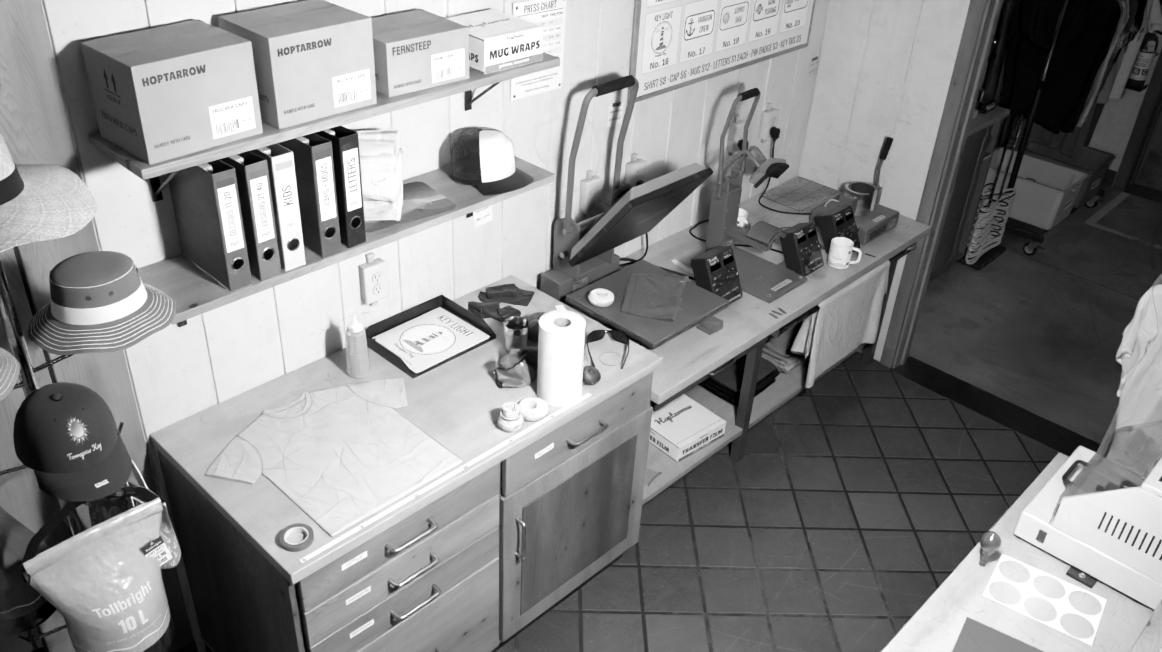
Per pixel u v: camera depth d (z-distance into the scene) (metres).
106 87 1.965
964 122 3.858
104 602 2.003
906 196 4.101
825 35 4.095
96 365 2.319
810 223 3.662
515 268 3.285
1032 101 5.205
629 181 3.503
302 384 2.708
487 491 2.550
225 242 2.158
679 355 3.167
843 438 4.007
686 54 3.453
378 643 2.475
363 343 2.692
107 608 2.005
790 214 4.090
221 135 2.055
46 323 1.859
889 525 3.588
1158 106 6.096
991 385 4.375
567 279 3.305
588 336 2.920
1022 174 5.751
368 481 2.383
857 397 4.255
